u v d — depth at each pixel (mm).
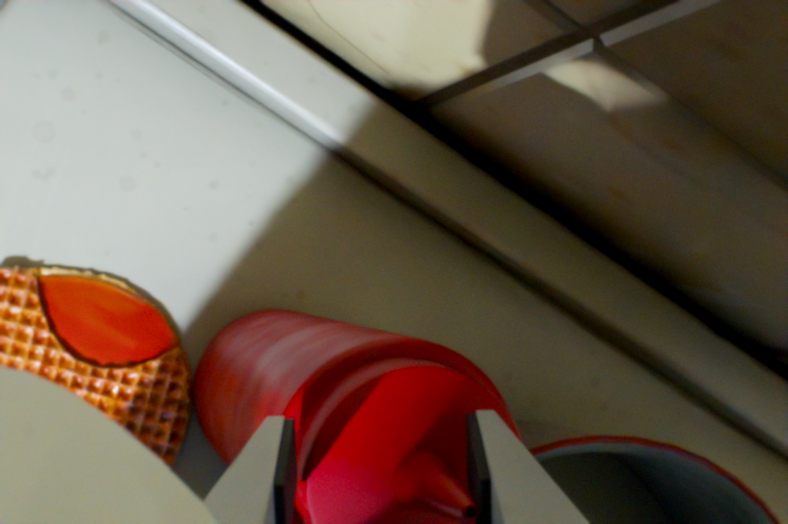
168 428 409
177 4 397
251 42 402
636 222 395
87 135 410
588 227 433
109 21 411
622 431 456
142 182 414
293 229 426
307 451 251
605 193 386
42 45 406
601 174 371
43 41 406
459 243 441
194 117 418
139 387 406
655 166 338
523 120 366
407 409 253
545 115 351
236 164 422
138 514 53
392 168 414
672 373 448
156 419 408
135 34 413
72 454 53
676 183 341
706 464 375
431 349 270
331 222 430
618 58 289
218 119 420
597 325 446
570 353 451
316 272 428
